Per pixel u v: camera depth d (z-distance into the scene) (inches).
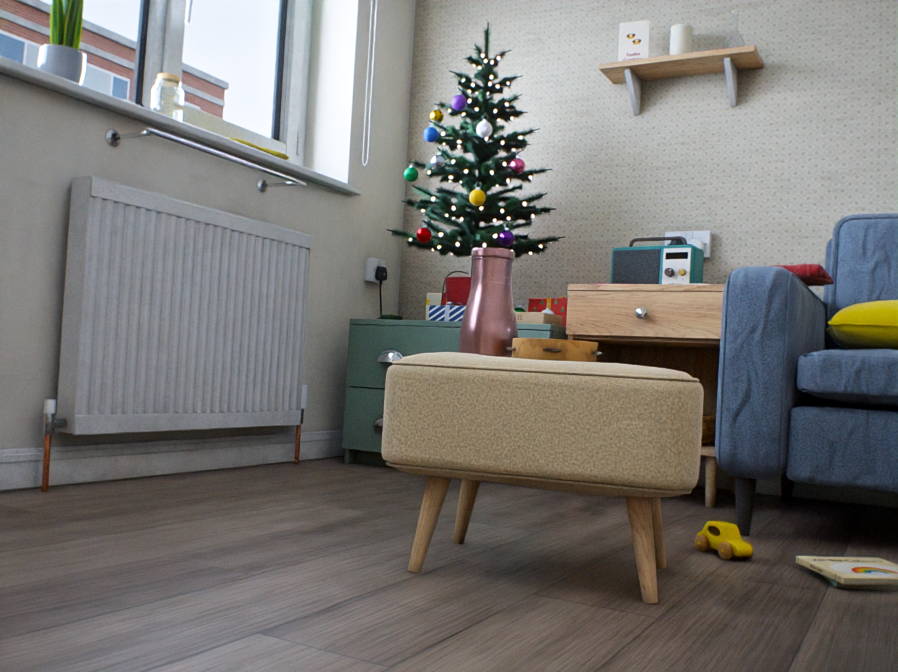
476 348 61.20
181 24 101.19
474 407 52.26
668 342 95.55
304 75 123.00
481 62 111.58
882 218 92.37
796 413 72.35
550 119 121.56
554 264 120.20
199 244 90.65
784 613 50.03
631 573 58.44
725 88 109.97
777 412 72.53
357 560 57.55
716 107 110.42
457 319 104.87
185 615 43.25
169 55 99.82
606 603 50.29
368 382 109.96
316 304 114.64
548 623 45.57
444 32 130.71
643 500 51.50
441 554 60.86
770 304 72.95
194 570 52.43
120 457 86.86
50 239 79.57
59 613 42.02
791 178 105.57
